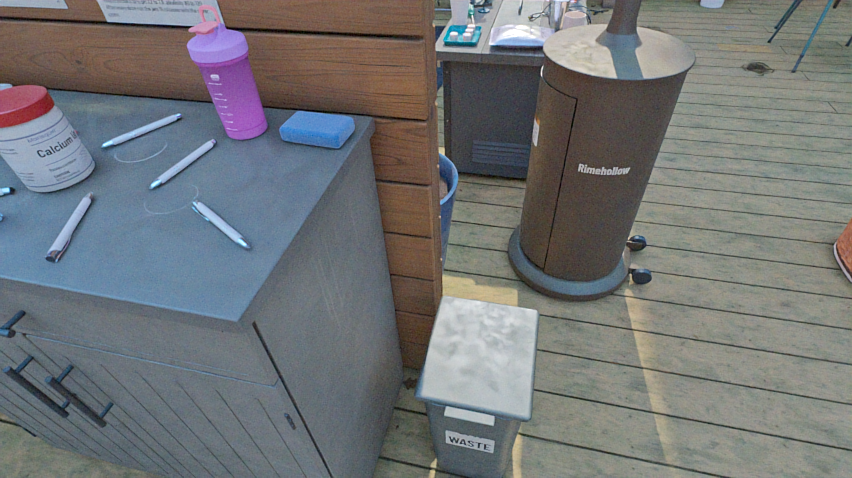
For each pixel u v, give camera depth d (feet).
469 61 5.817
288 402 2.196
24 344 2.409
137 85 2.966
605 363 4.720
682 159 7.390
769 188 6.761
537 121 4.471
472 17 6.586
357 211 2.748
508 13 6.817
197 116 2.747
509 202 6.730
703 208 6.493
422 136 2.730
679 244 5.962
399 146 2.818
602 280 5.271
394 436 4.238
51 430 3.629
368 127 2.606
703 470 3.928
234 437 2.664
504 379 3.040
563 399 4.447
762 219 6.261
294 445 2.514
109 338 2.091
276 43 2.536
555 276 5.307
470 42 5.836
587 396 4.461
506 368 3.100
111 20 2.672
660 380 4.559
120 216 2.058
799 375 4.547
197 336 1.866
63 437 3.700
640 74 3.611
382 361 3.772
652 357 4.754
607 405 4.386
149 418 2.796
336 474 3.010
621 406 4.388
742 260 5.715
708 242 5.970
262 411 2.261
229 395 2.229
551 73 4.019
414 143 2.777
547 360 4.770
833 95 8.805
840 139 7.663
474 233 6.260
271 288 1.796
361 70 2.529
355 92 2.632
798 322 5.017
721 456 4.007
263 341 1.903
